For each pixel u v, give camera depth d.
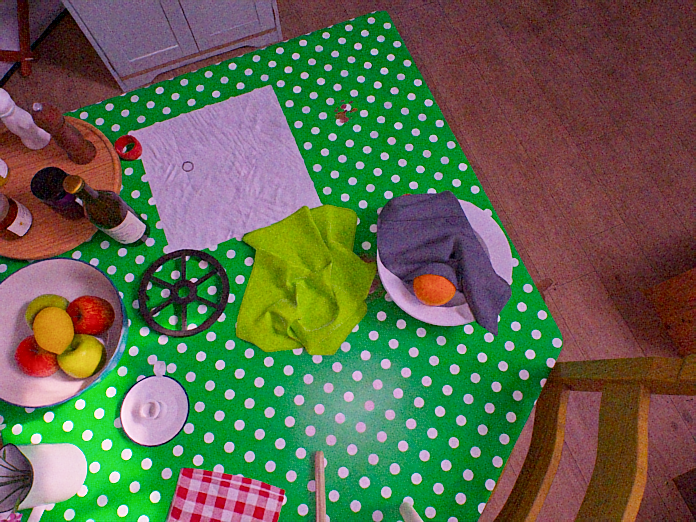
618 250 1.770
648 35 2.061
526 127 1.927
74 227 0.956
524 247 1.774
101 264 0.972
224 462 0.860
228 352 0.919
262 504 0.835
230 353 0.918
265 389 0.898
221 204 1.010
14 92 1.983
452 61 2.024
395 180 1.027
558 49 2.040
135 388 0.887
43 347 0.816
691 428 1.584
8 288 0.861
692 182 1.852
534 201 1.830
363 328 0.932
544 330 0.930
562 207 1.822
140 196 1.017
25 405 0.785
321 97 1.090
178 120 1.072
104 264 0.972
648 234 1.788
